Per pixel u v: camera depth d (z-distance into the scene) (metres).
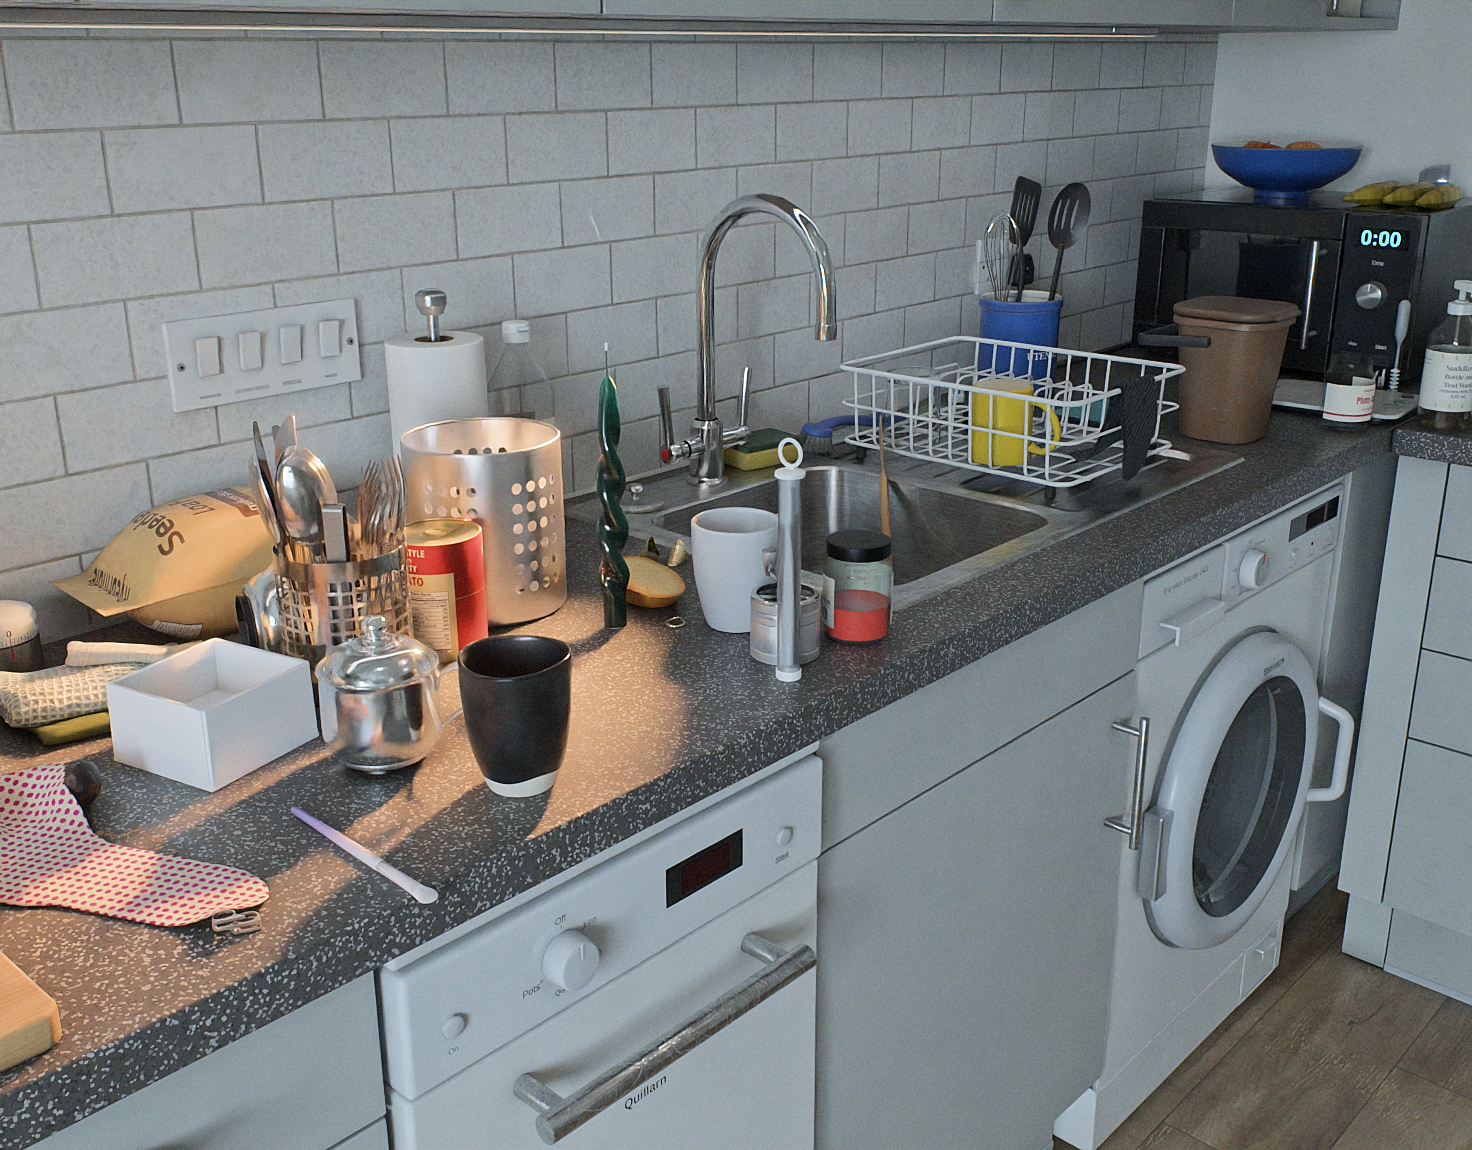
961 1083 1.630
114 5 0.979
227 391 1.418
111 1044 0.798
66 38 1.250
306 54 1.412
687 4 1.323
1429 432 2.049
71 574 1.354
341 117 1.454
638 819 1.075
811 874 1.302
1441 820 2.200
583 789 1.065
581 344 1.746
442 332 1.527
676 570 1.522
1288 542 2.004
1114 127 2.530
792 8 1.423
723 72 1.822
